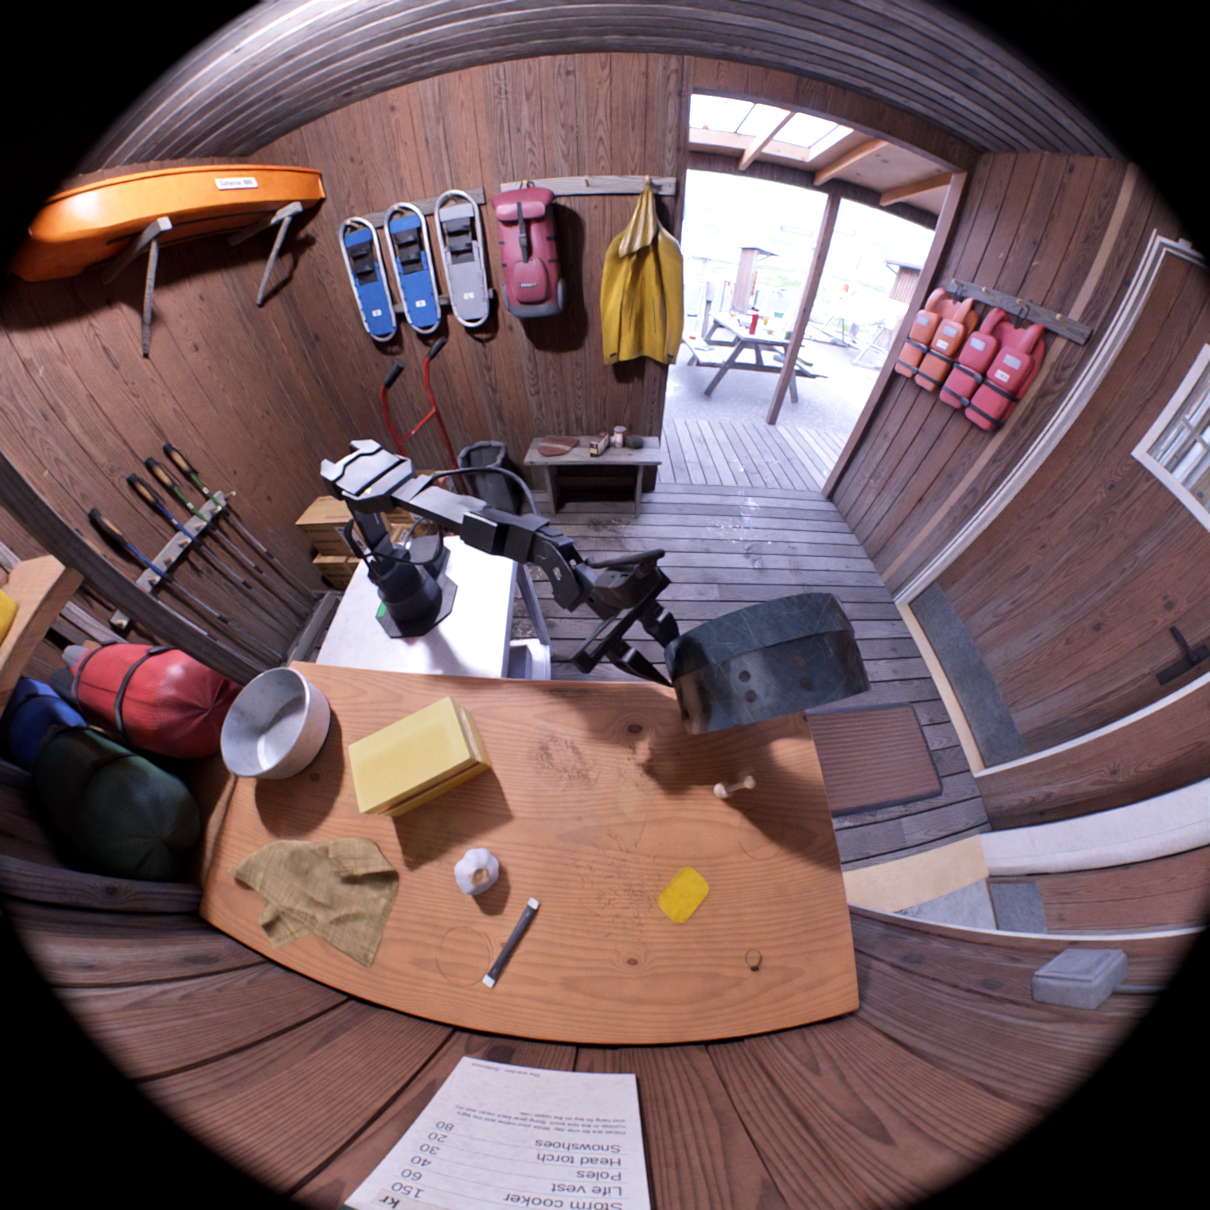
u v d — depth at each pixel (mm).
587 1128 110
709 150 1385
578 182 964
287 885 283
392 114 650
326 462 370
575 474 2246
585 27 403
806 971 250
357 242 1041
